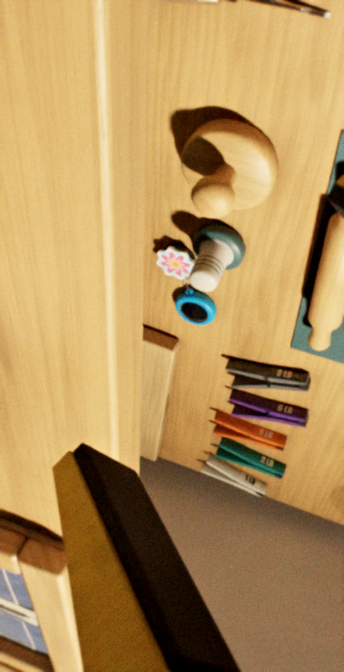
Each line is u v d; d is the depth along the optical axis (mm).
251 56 506
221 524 1000
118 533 82
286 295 673
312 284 647
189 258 670
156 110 571
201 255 629
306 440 843
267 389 796
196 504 1016
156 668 70
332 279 592
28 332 199
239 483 955
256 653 901
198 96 547
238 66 516
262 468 903
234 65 516
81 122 136
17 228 166
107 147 139
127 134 146
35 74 131
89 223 156
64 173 147
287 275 653
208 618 81
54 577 310
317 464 873
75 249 164
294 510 1017
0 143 148
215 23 498
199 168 572
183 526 996
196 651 73
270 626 921
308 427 822
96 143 138
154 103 567
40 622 381
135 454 267
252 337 738
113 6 119
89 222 156
